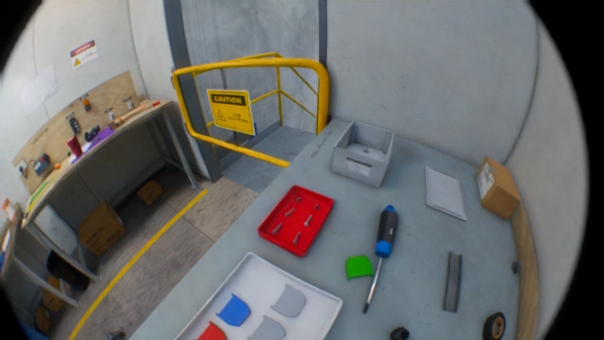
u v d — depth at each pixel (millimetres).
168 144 1815
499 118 287
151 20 745
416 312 184
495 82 239
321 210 343
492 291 151
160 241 1217
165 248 1173
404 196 356
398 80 453
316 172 428
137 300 835
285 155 1966
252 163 1891
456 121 406
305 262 272
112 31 743
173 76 946
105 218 1050
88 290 760
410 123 515
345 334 183
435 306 181
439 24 259
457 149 451
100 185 1236
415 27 312
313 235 288
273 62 594
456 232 270
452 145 457
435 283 209
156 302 855
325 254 279
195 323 192
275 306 214
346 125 607
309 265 267
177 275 1022
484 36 179
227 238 309
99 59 791
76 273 702
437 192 349
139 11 717
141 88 1320
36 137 406
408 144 513
